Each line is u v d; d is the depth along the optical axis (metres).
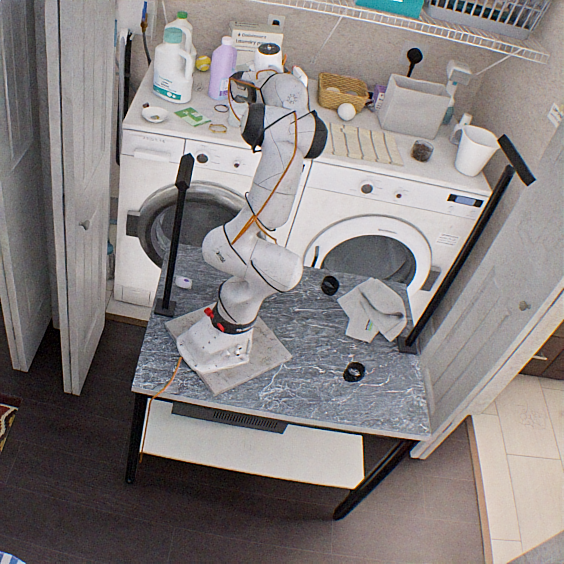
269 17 2.314
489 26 1.690
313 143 1.260
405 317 1.599
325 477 1.720
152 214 2.138
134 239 2.313
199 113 2.029
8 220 1.732
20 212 1.843
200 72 2.307
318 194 1.945
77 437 2.072
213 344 1.457
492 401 2.173
